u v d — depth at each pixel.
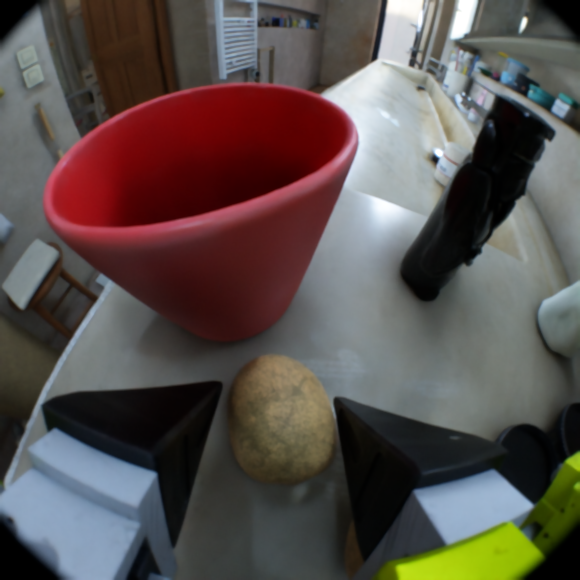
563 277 0.168
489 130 0.068
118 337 0.121
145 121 0.089
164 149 0.105
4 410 0.415
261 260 0.056
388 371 0.120
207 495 0.082
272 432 0.062
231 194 0.140
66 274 0.712
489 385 0.113
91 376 0.106
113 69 1.158
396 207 0.195
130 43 0.969
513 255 0.196
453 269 0.115
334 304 0.141
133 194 0.100
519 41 0.248
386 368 0.121
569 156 0.166
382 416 0.065
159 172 0.110
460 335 0.132
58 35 0.982
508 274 0.163
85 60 1.561
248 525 0.075
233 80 1.404
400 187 0.319
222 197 0.141
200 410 0.055
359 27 2.358
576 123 0.215
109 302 0.133
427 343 0.129
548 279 0.164
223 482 0.087
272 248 0.054
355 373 0.119
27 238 0.682
